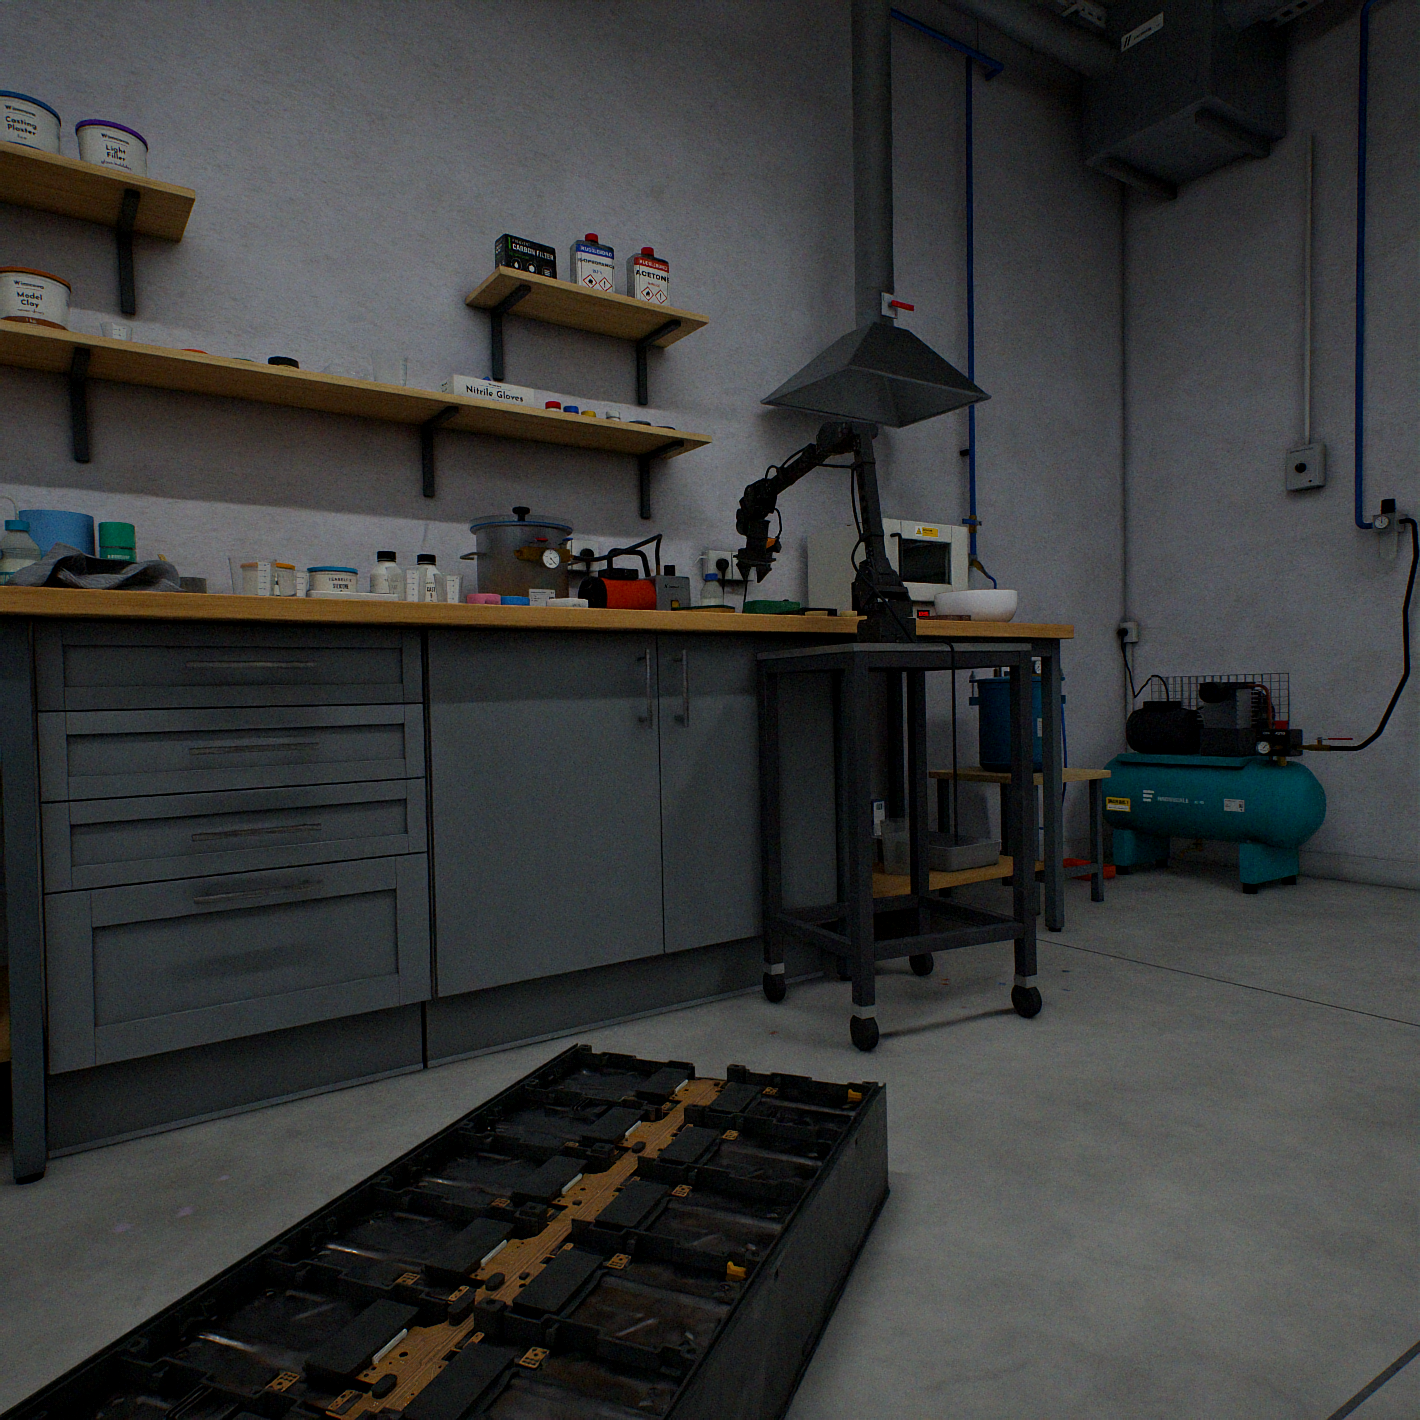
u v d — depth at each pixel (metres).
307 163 2.448
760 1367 0.952
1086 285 4.172
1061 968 2.586
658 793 2.206
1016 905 2.207
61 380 2.170
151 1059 1.718
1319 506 3.706
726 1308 0.952
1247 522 3.917
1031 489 3.990
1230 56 3.553
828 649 2.069
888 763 3.507
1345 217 3.616
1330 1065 1.906
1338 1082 1.826
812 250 3.343
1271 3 3.439
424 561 2.467
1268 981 2.446
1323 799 3.453
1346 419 3.626
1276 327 3.812
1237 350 3.931
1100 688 4.256
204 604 1.639
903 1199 1.429
